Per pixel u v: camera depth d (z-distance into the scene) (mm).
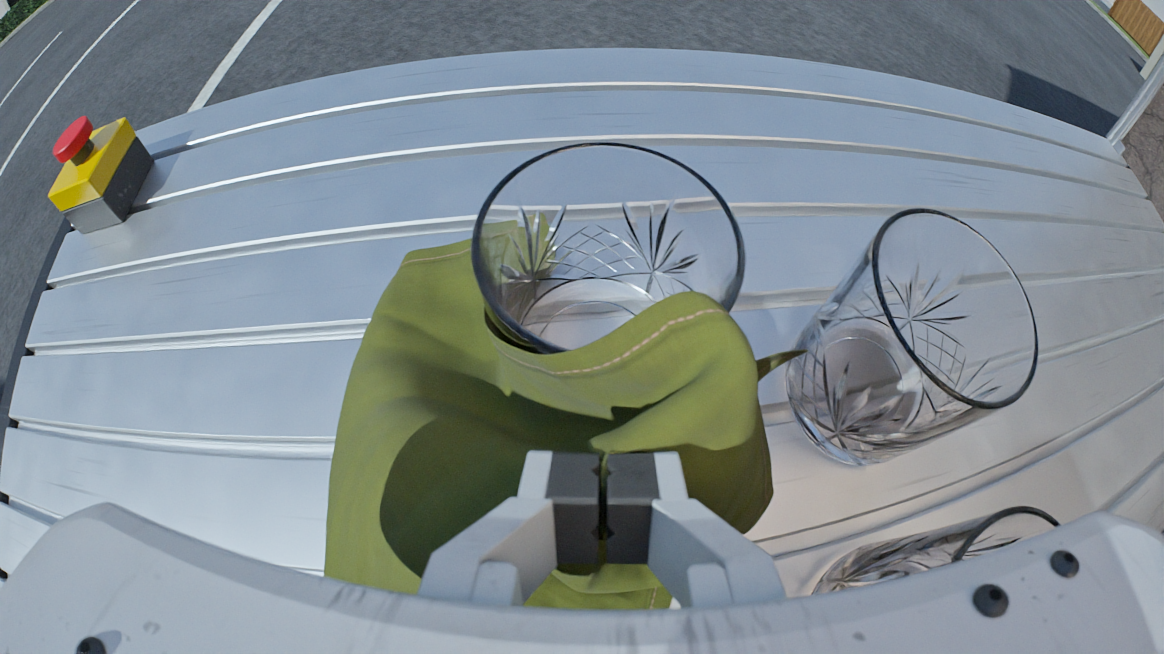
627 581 165
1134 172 403
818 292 253
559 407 156
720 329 120
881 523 199
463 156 283
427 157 291
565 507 83
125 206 249
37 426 173
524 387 166
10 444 150
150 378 196
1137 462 196
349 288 233
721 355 119
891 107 358
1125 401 234
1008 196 313
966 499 192
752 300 252
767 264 255
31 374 179
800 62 368
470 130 295
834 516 190
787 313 241
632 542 86
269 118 302
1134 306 271
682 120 311
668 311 123
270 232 249
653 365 125
